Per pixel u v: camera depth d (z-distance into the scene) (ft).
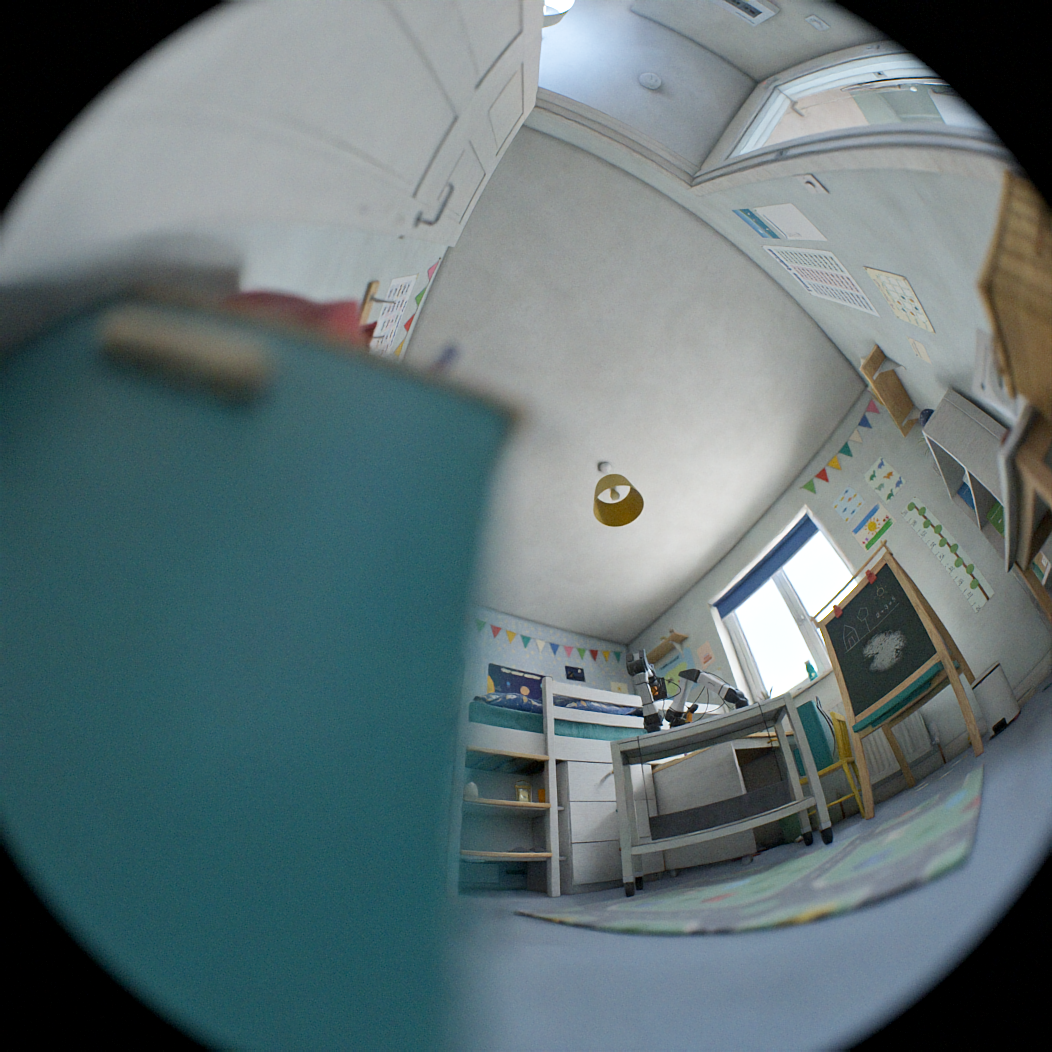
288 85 0.382
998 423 1.912
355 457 0.506
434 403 0.738
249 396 0.486
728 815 3.201
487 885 4.411
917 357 3.061
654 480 8.343
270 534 0.349
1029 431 0.659
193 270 0.889
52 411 0.224
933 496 4.413
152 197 0.320
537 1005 0.469
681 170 3.380
